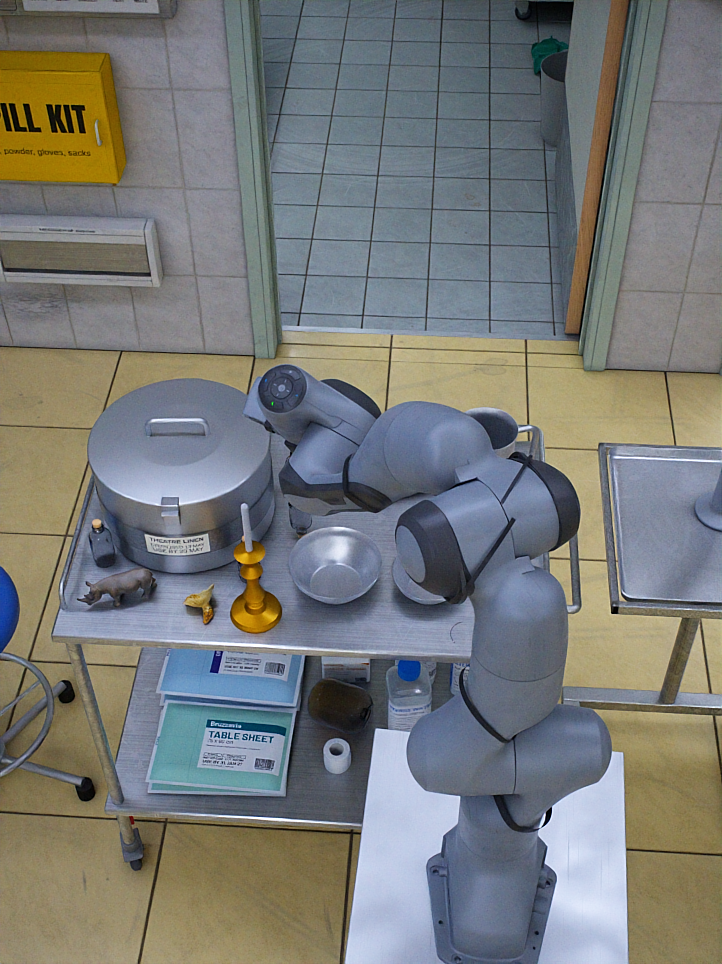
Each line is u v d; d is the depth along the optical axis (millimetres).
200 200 3577
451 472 1456
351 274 4260
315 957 2664
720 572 2121
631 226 3536
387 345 4008
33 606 3313
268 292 3781
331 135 4854
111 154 3363
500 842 1679
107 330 3950
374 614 2168
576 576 2224
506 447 2229
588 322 3851
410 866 1867
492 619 1417
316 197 4571
